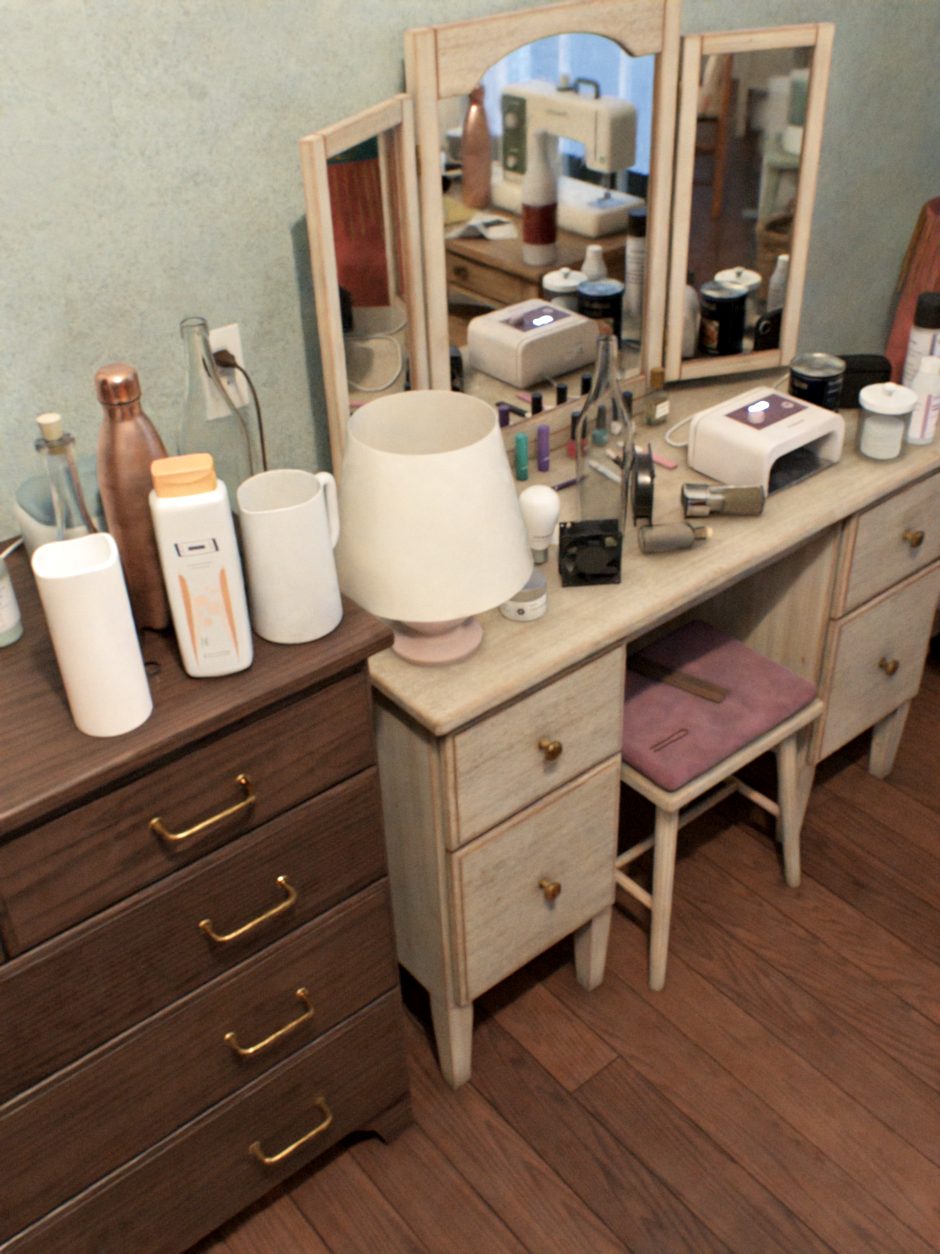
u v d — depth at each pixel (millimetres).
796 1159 1819
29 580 1452
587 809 1779
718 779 1904
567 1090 1927
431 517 1387
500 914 1751
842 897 2227
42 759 1188
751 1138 1849
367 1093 1730
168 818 1277
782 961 2115
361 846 1493
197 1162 1552
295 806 1404
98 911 1284
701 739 1902
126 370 1213
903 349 2325
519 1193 1790
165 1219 1560
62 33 1353
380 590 1433
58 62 1363
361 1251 1729
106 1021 1345
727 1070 1946
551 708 1619
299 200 1623
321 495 1274
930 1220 1738
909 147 2419
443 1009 1823
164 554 1190
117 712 1201
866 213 2421
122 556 1303
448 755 1530
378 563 1422
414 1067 1968
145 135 1458
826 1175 1798
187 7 1426
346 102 1606
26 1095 1321
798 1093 1908
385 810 1708
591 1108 1899
